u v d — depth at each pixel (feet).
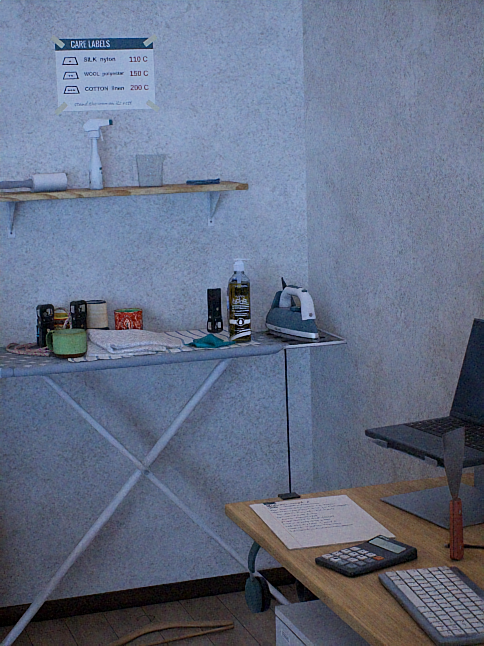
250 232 13.831
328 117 13.231
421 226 11.453
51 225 13.166
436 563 7.864
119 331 12.740
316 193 13.694
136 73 13.216
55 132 13.050
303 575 7.783
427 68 11.114
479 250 10.511
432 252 11.293
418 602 7.103
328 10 13.018
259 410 14.142
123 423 13.686
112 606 13.886
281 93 13.725
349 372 13.234
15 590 13.573
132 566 13.936
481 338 9.357
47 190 12.767
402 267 11.879
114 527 13.813
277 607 8.720
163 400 13.788
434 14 10.919
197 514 14.085
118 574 13.899
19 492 13.442
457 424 9.220
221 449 14.067
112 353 12.191
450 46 10.701
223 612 13.752
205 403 13.938
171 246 13.584
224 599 14.116
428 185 11.266
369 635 6.901
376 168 12.240
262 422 14.172
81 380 13.483
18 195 12.467
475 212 10.524
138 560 13.948
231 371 13.980
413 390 11.863
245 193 13.754
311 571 7.794
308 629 8.338
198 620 13.558
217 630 13.217
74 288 13.327
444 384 11.274
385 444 8.909
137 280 13.521
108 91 13.153
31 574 13.602
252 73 13.598
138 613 13.796
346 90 12.754
